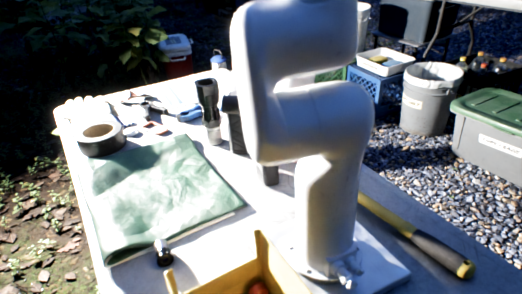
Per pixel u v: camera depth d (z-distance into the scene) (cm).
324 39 42.9
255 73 42.2
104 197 80.7
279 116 44.5
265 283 61.8
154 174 90.5
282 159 47.1
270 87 43.9
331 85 48.2
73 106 119.4
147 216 77.9
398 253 67.3
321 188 52.1
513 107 196.0
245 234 72.9
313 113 45.6
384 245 68.9
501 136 188.2
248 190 83.9
